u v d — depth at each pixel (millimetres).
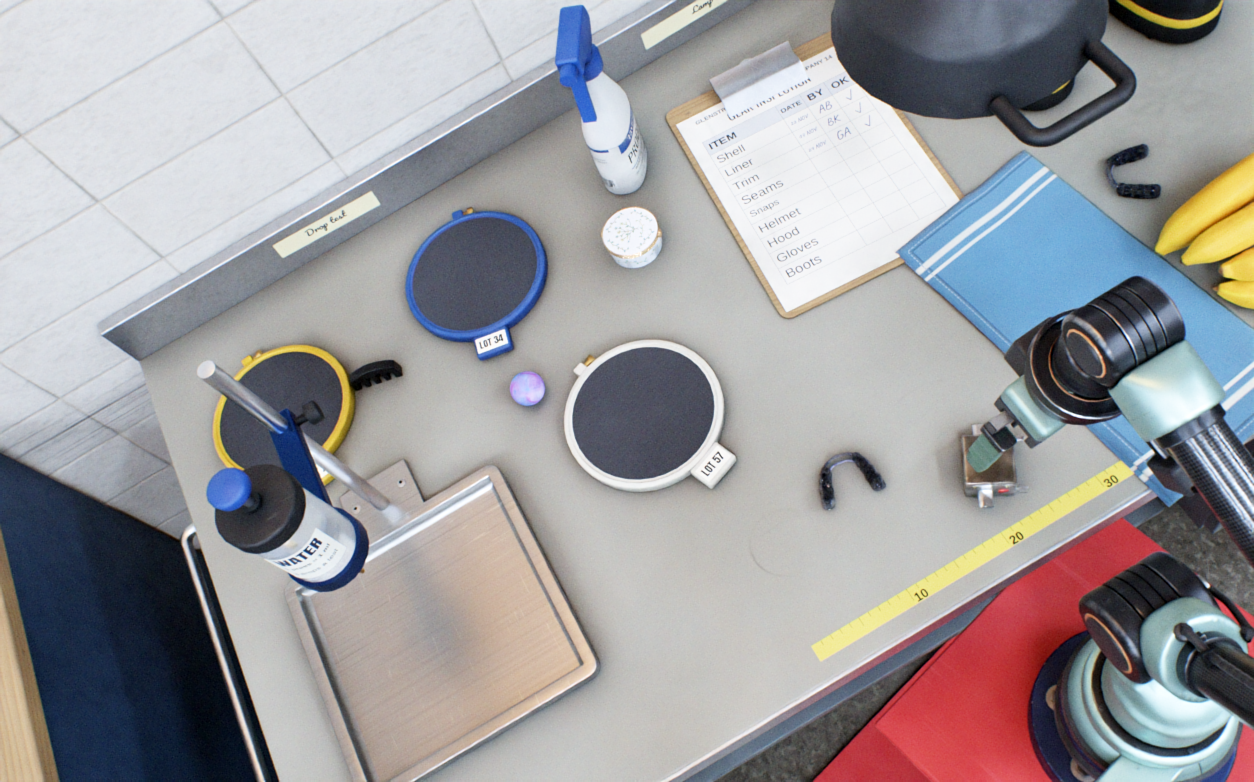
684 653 1028
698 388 1126
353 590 1128
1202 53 1172
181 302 1283
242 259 1276
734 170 1240
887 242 1157
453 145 1293
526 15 1225
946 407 1071
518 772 1017
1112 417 656
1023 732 1080
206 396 1280
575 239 1255
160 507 1602
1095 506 1000
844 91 1251
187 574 1643
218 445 1229
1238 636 766
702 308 1180
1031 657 1108
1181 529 1839
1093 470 1014
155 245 1230
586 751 1011
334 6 1104
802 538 1049
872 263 1151
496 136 1314
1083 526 996
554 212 1278
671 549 1074
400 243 1310
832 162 1215
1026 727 1082
